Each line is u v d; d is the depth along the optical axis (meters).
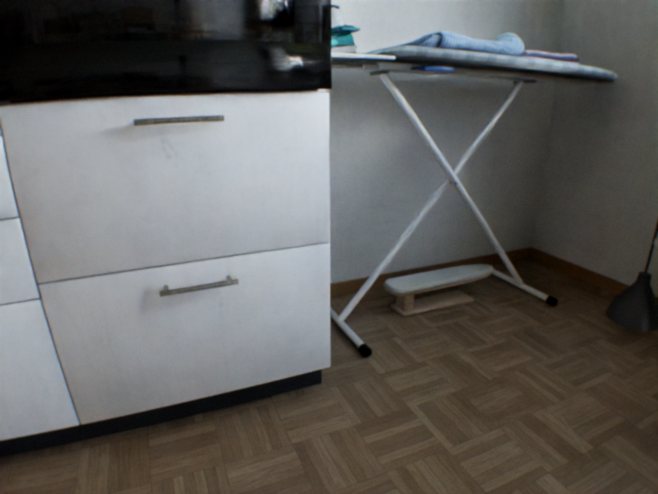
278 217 0.874
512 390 1.117
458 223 1.831
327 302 0.995
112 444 0.930
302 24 0.744
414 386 1.145
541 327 1.435
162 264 0.810
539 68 1.204
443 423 1.006
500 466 0.872
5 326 0.725
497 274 1.845
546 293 1.696
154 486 0.825
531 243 2.069
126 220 0.756
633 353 1.260
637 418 0.983
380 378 1.182
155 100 0.707
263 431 0.986
